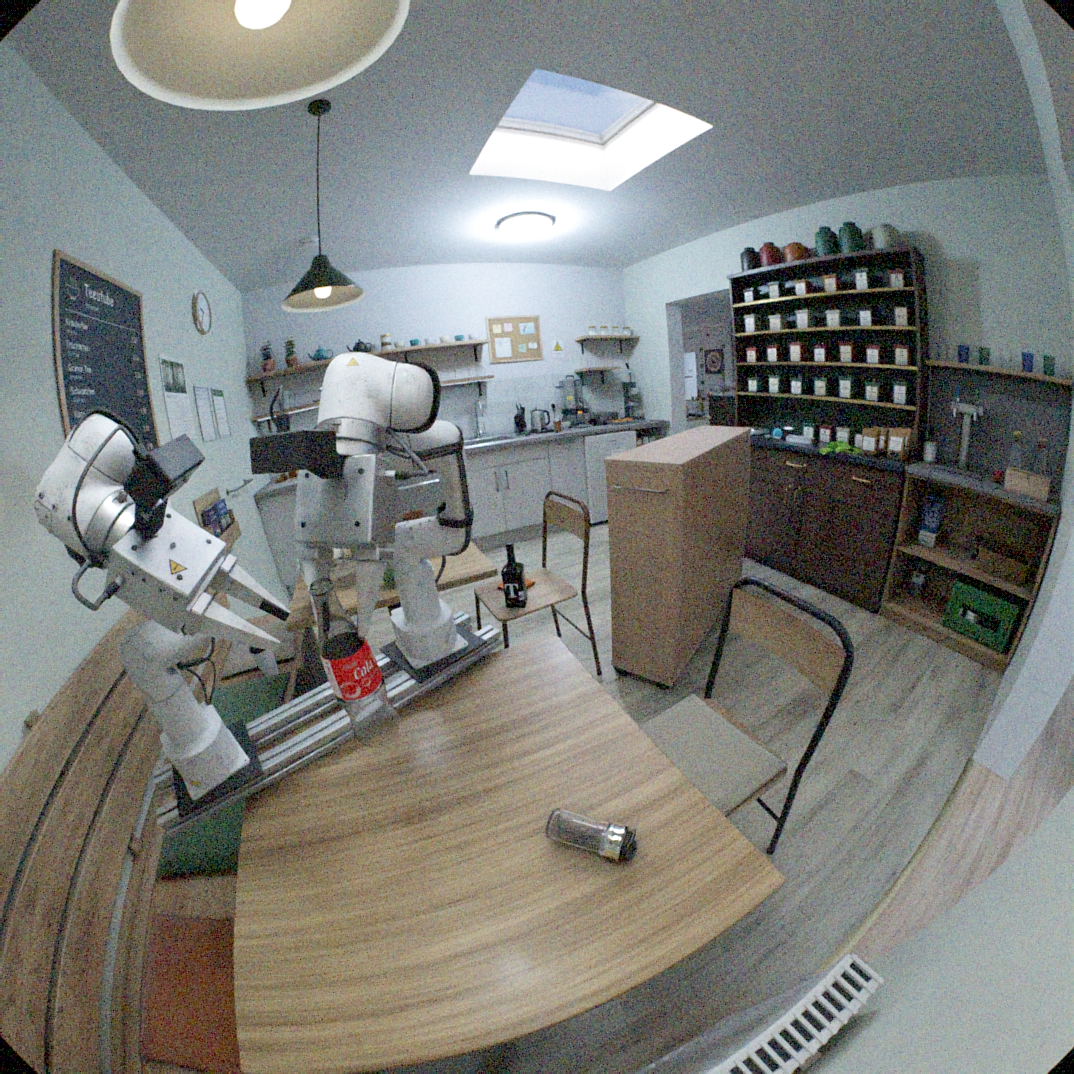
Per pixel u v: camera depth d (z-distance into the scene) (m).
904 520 1.669
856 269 1.618
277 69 0.202
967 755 0.911
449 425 0.641
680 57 0.745
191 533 0.310
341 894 0.372
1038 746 0.740
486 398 3.617
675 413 3.770
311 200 1.500
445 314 3.235
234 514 2.054
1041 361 0.901
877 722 1.240
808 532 2.241
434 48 0.679
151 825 0.595
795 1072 0.138
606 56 0.780
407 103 0.954
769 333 2.317
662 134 1.423
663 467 1.326
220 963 0.335
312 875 0.392
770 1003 0.291
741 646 1.901
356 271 2.791
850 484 1.891
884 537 1.750
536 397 3.813
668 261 3.139
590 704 0.712
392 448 0.575
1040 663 0.663
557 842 0.458
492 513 3.362
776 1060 0.137
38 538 0.504
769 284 2.202
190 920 0.401
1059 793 0.515
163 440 1.257
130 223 0.778
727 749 0.820
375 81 0.781
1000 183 0.664
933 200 1.073
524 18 0.588
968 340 1.259
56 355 0.539
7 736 0.274
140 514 0.249
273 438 0.284
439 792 0.547
